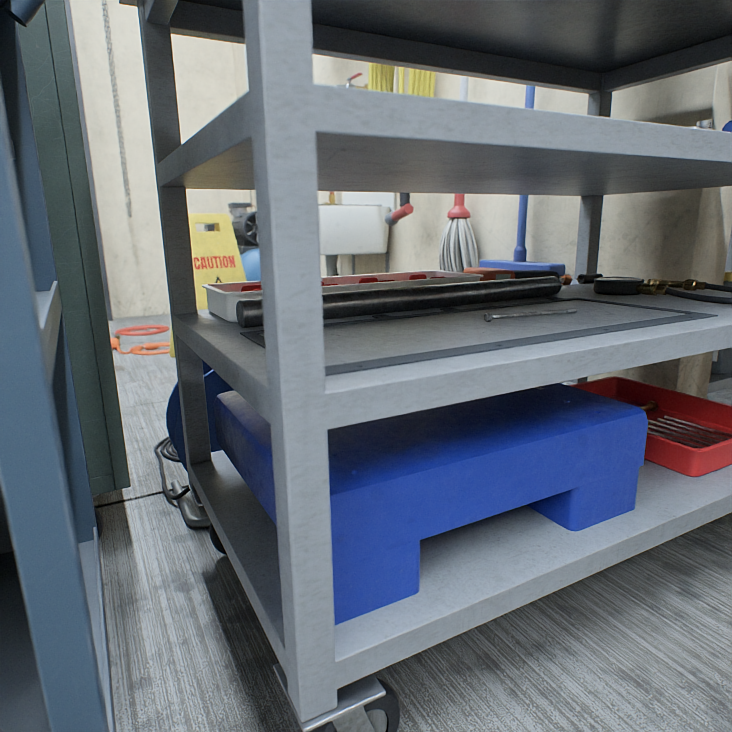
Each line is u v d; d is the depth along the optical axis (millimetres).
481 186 847
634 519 669
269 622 508
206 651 707
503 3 743
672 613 762
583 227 1176
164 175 701
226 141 422
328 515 423
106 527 1011
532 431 601
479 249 1629
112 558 914
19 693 496
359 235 1969
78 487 720
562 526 655
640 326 625
